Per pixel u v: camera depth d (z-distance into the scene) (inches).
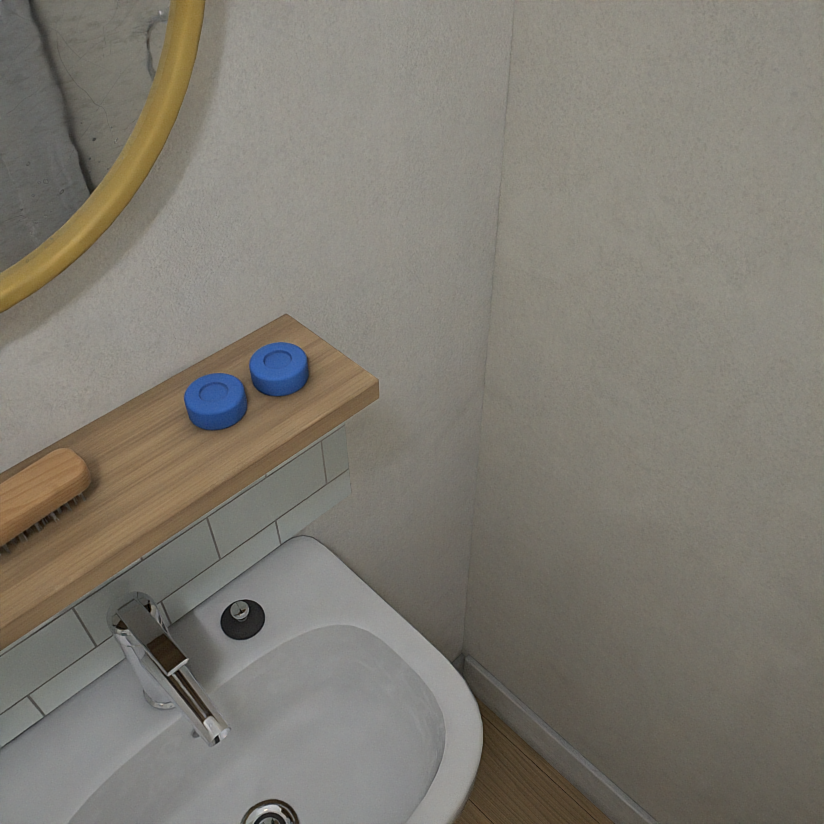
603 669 48.50
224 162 23.32
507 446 43.81
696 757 45.70
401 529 44.45
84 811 28.13
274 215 25.80
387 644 32.48
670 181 27.63
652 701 46.16
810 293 25.83
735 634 37.50
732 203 26.28
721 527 34.56
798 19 21.75
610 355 34.28
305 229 27.13
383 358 34.50
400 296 33.04
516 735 62.69
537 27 28.38
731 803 45.42
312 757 34.31
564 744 57.47
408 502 43.34
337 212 27.81
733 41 23.44
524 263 35.33
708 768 45.34
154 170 21.79
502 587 52.85
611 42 26.51
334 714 35.47
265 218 25.60
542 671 54.87
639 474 36.84
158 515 21.95
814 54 21.92
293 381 25.03
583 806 58.69
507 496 46.49
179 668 24.75
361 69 25.18
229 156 23.33
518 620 53.59
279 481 33.17
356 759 34.15
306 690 35.27
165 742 30.34
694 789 47.75
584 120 29.00
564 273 33.81
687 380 31.75
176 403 25.14
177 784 32.13
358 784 33.43
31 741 29.42
